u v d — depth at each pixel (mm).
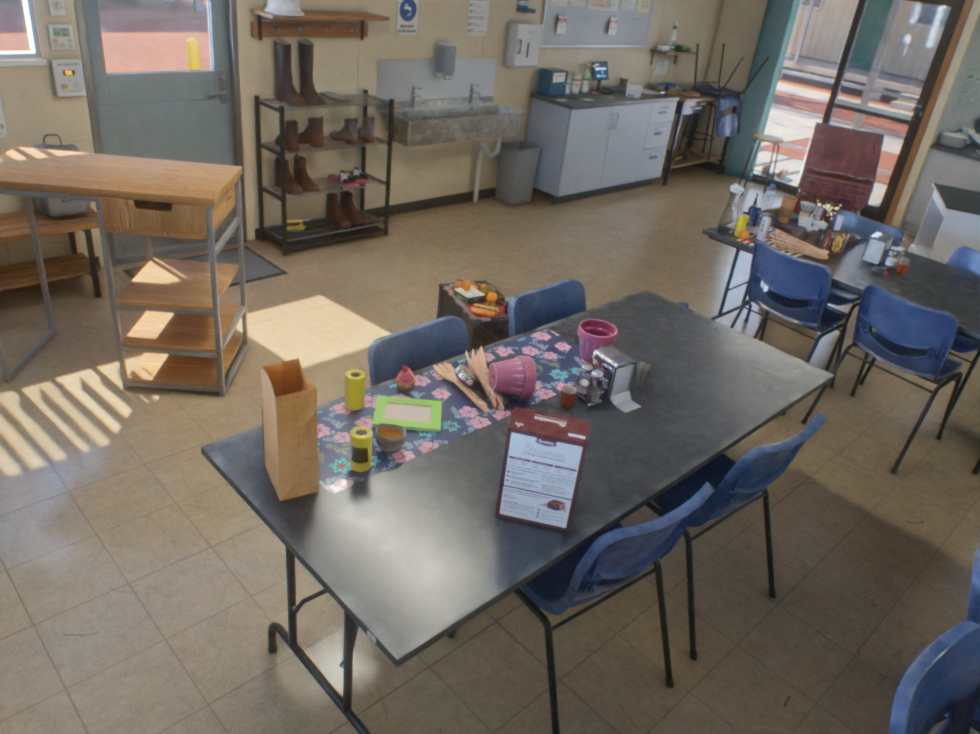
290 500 1940
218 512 2928
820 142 5034
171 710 2186
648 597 2780
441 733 2218
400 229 5874
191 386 3592
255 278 4803
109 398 3508
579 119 6492
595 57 7027
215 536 2814
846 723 2390
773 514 3283
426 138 5559
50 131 4184
